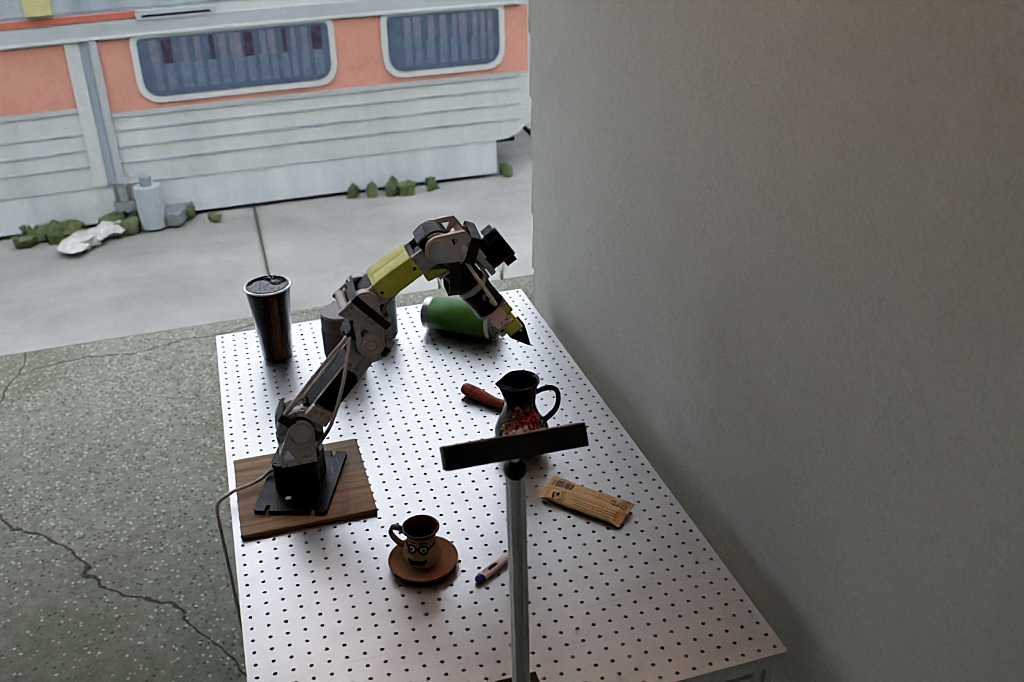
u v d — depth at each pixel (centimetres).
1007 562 103.2
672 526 165.0
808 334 134.5
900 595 123.1
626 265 194.7
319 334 228.5
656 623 145.4
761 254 143.3
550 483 174.0
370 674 137.9
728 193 149.9
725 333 158.4
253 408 200.7
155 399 356.0
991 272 99.0
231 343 225.6
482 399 199.2
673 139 165.2
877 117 112.5
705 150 154.8
